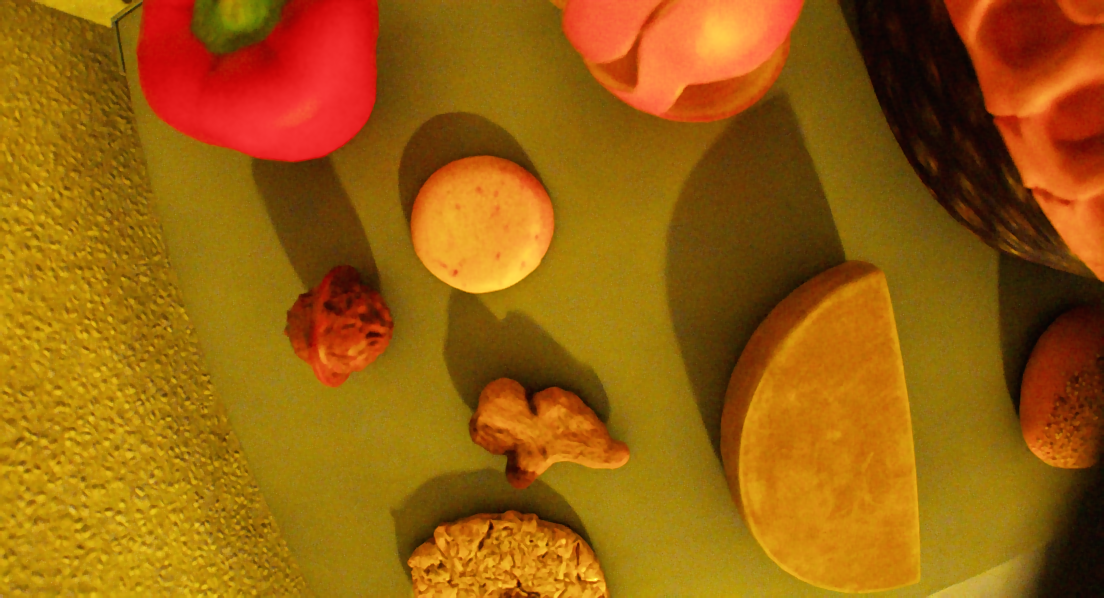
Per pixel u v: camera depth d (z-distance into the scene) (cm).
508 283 17.9
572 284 18.4
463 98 17.6
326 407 20.2
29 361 14.5
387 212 18.6
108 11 19.8
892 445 15.4
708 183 17.4
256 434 20.8
